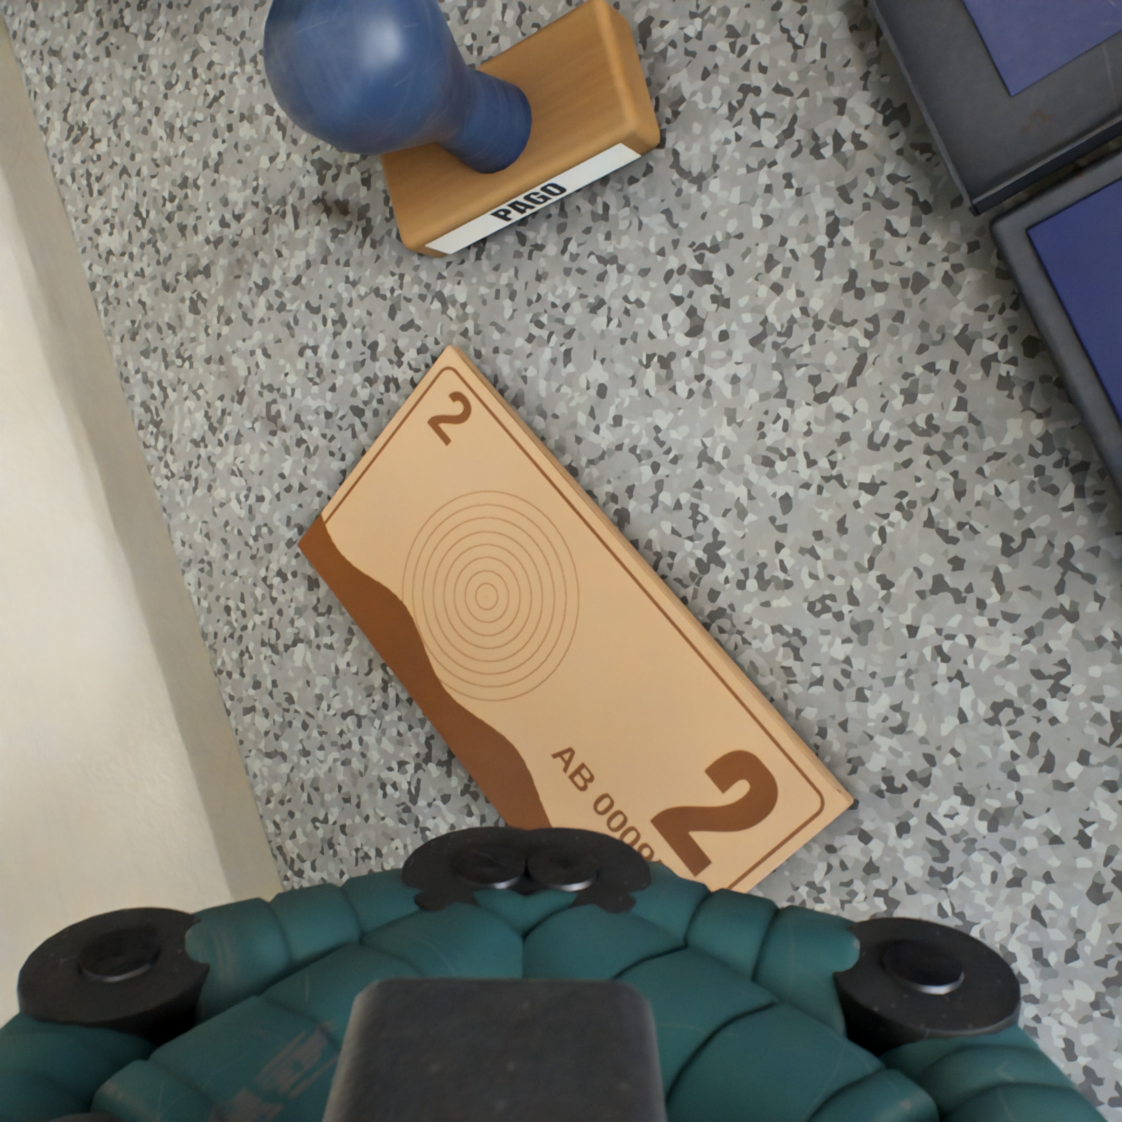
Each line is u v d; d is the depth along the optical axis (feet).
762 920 0.337
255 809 1.130
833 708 0.704
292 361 0.903
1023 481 0.642
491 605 0.805
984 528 0.654
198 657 1.143
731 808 0.724
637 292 0.753
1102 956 0.637
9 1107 0.264
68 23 1.008
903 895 0.689
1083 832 0.638
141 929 0.330
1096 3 0.589
